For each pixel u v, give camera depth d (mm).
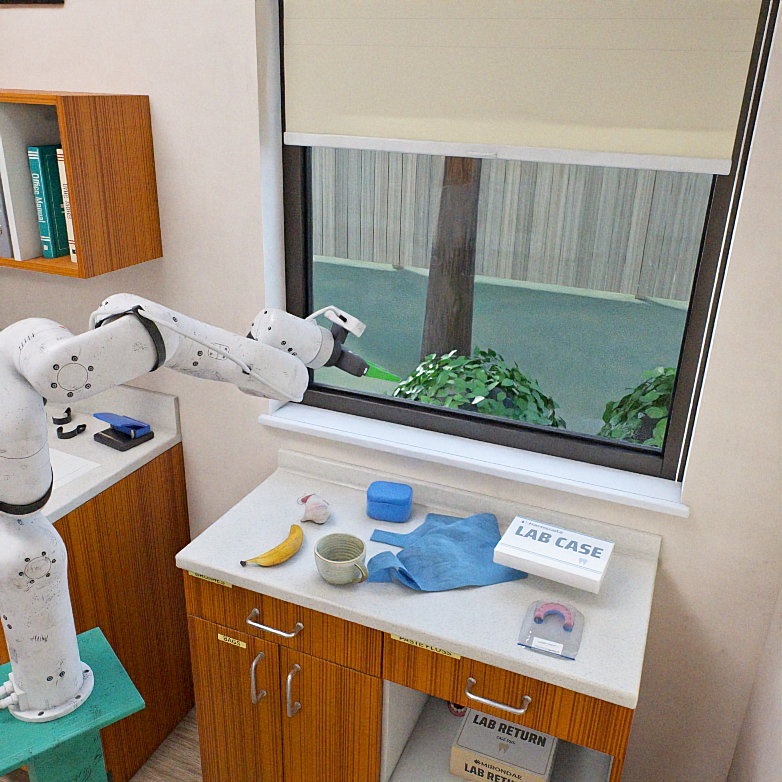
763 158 1226
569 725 1276
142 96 1619
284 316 1233
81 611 1707
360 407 1809
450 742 1647
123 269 1833
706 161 1308
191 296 1780
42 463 1021
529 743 1554
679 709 1646
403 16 1433
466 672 1325
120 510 1772
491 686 1314
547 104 1385
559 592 1418
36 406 1003
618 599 1404
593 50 1325
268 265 1689
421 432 1746
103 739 1863
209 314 1778
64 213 1648
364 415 1813
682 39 1268
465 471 1651
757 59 1258
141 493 1834
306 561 1484
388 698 1450
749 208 1259
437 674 1353
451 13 1398
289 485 1759
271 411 1818
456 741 1553
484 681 1316
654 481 1562
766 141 1216
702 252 1415
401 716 1561
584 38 1325
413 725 1671
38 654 1095
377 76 1490
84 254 1543
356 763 1520
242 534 1565
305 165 1671
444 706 1742
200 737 1696
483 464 1608
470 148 1459
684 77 1284
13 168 1555
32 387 1010
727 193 1344
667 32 1273
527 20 1351
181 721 2186
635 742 1722
